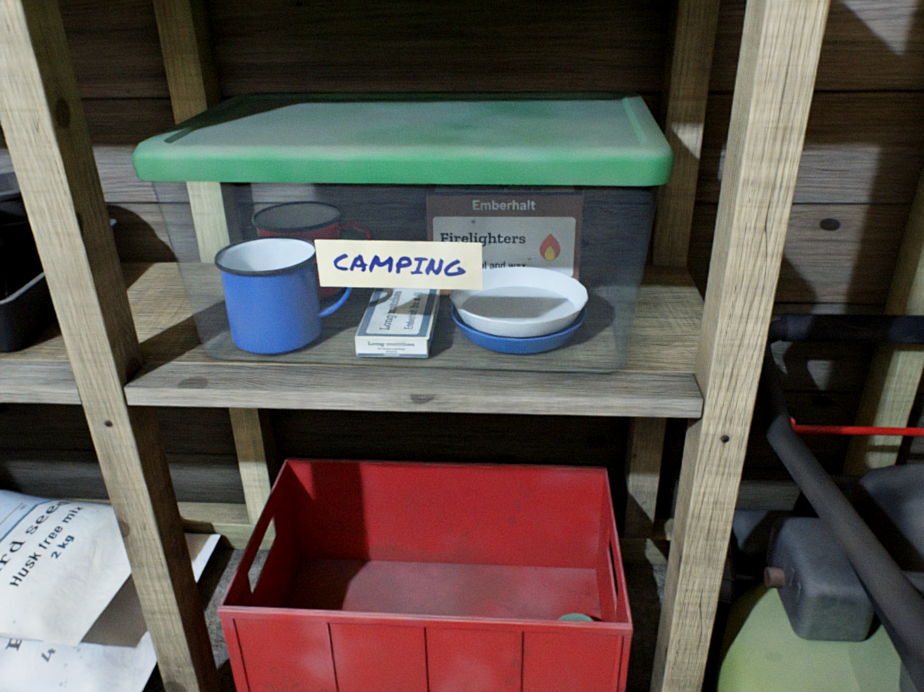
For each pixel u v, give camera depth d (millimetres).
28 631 822
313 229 729
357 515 1018
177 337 713
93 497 1121
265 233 738
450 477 977
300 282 654
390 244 590
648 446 953
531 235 737
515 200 722
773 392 683
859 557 469
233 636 780
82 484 1111
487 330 659
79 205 568
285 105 731
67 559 887
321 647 783
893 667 699
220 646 935
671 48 750
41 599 842
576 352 670
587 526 997
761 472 1012
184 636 766
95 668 846
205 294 801
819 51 475
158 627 762
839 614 696
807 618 703
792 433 617
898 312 859
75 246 575
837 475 917
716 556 667
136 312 765
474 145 556
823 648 724
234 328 647
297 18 795
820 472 557
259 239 704
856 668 699
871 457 936
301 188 817
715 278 573
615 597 849
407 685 799
